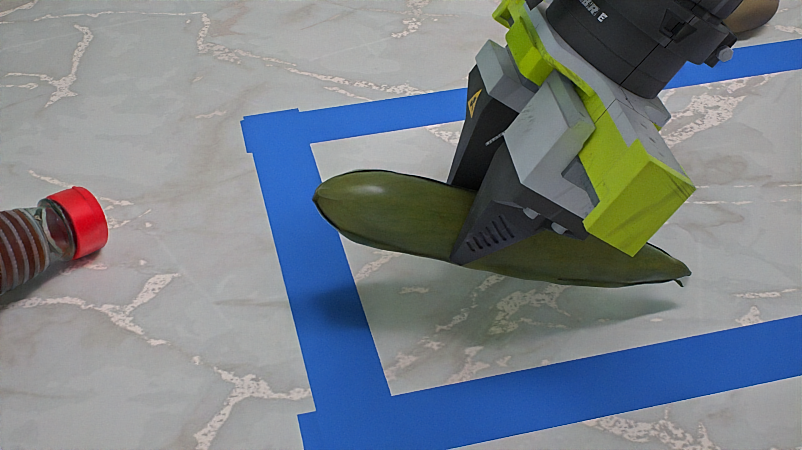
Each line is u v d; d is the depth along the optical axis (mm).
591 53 377
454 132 588
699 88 621
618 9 365
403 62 648
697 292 486
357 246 514
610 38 373
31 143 585
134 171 564
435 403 436
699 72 634
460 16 692
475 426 426
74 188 497
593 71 373
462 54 654
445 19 689
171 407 436
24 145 584
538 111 383
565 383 443
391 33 676
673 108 604
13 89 629
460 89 623
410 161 568
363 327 470
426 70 640
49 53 662
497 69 432
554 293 486
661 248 510
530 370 449
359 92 622
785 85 622
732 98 612
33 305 484
